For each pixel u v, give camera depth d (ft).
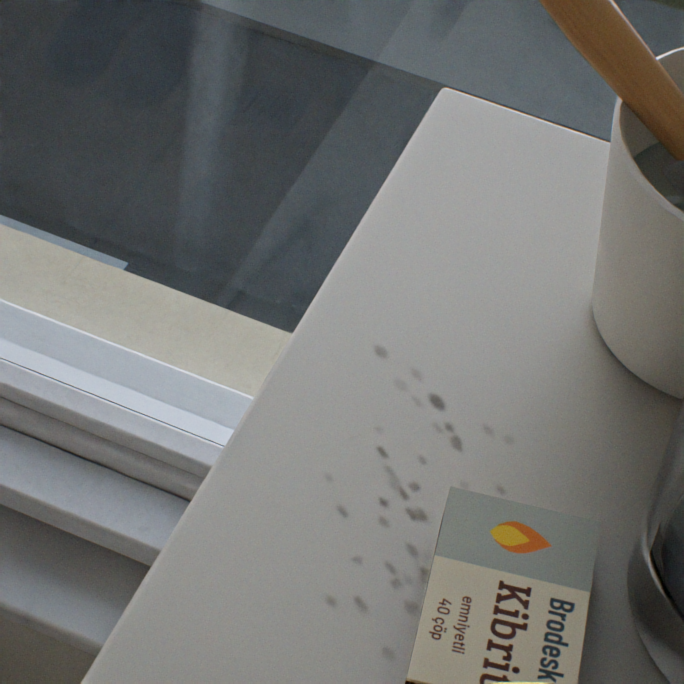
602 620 1.273
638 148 1.437
